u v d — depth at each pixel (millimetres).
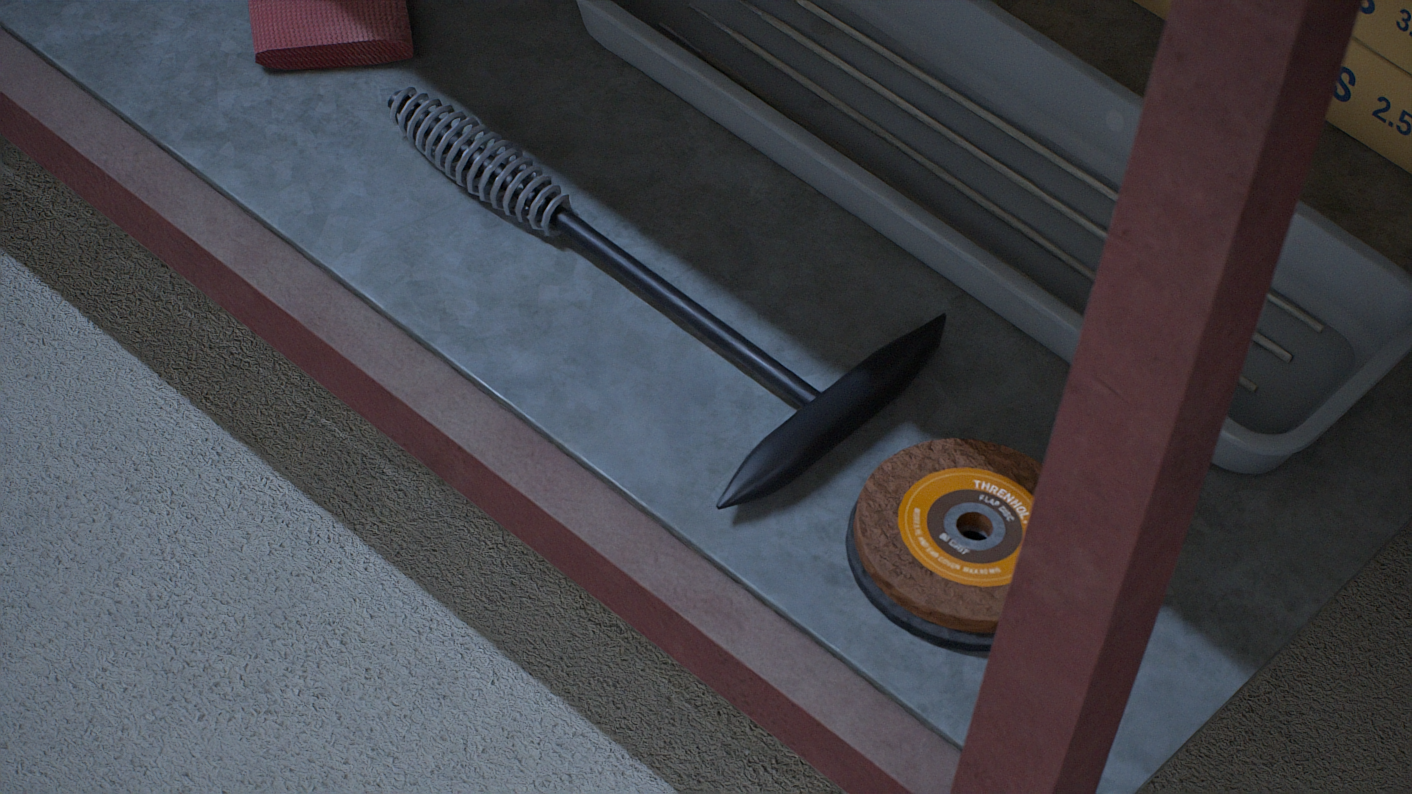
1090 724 1067
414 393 1307
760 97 1439
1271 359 1367
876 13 1488
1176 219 883
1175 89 854
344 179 1382
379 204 1374
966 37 1461
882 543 1254
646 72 1440
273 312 1338
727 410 1315
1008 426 1327
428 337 1324
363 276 1343
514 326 1333
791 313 1357
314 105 1412
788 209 1400
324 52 1420
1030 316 1345
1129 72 1492
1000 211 1404
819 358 1341
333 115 1409
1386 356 1326
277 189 1373
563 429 1298
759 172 1414
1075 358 947
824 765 1234
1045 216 1411
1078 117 1438
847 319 1359
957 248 1339
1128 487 964
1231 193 861
